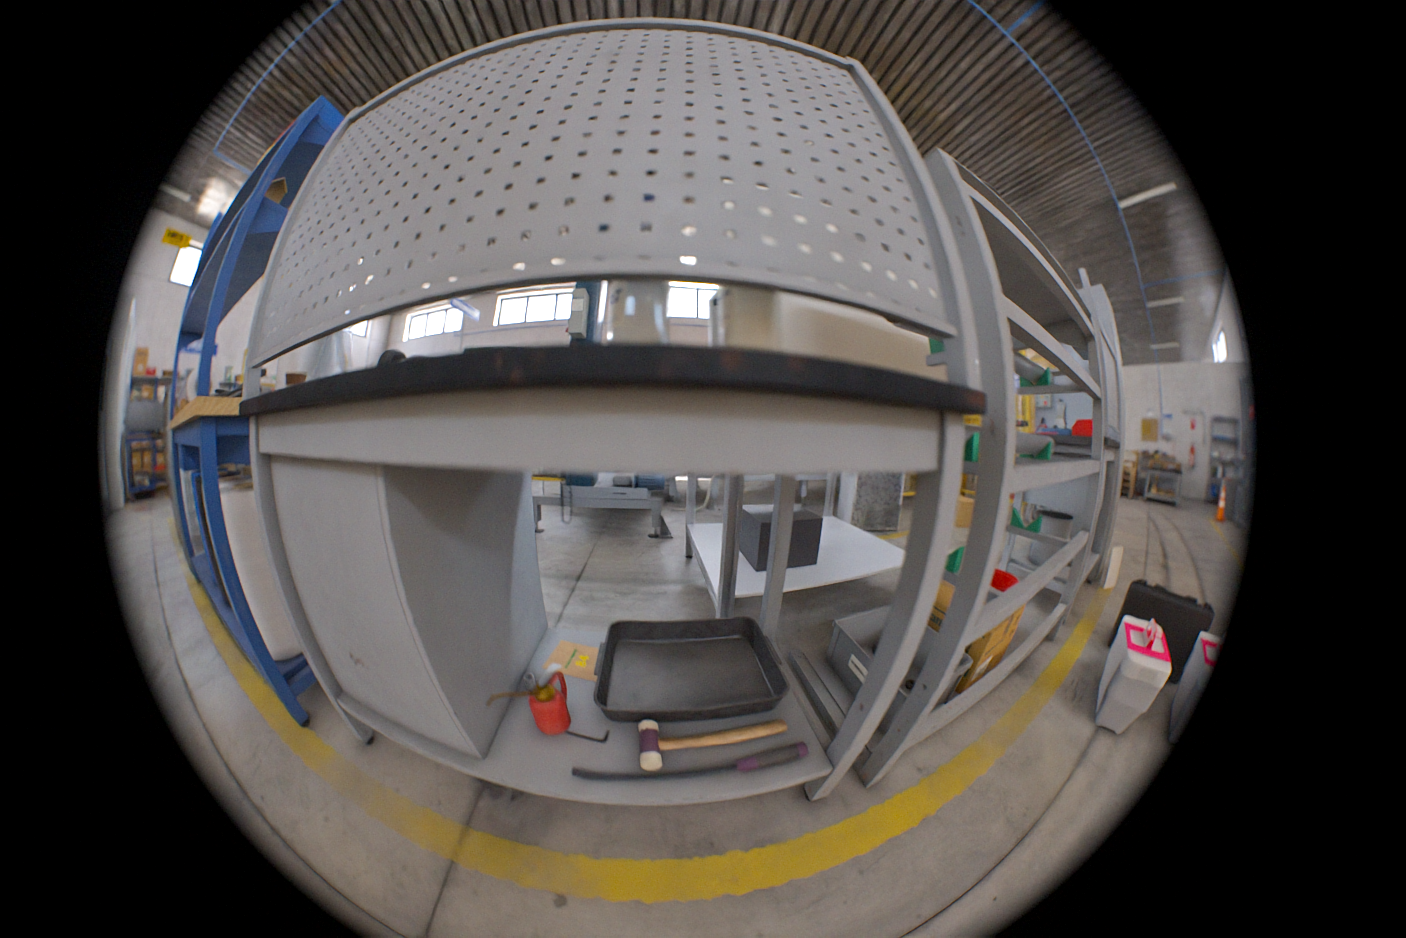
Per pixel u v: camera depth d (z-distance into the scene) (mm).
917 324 232
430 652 267
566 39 166
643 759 340
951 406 227
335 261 175
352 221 172
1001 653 442
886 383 218
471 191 193
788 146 215
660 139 206
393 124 151
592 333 2035
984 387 283
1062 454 614
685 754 375
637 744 395
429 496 331
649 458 237
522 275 195
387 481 248
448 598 342
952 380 258
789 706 481
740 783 300
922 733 302
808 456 247
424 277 198
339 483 232
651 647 720
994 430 269
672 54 188
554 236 208
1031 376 545
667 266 204
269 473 204
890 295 235
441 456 222
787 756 331
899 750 289
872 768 317
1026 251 260
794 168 218
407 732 253
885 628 309
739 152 213
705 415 238
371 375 181
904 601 287
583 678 572
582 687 542
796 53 197
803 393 231
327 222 161
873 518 2168
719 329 312
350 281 184
